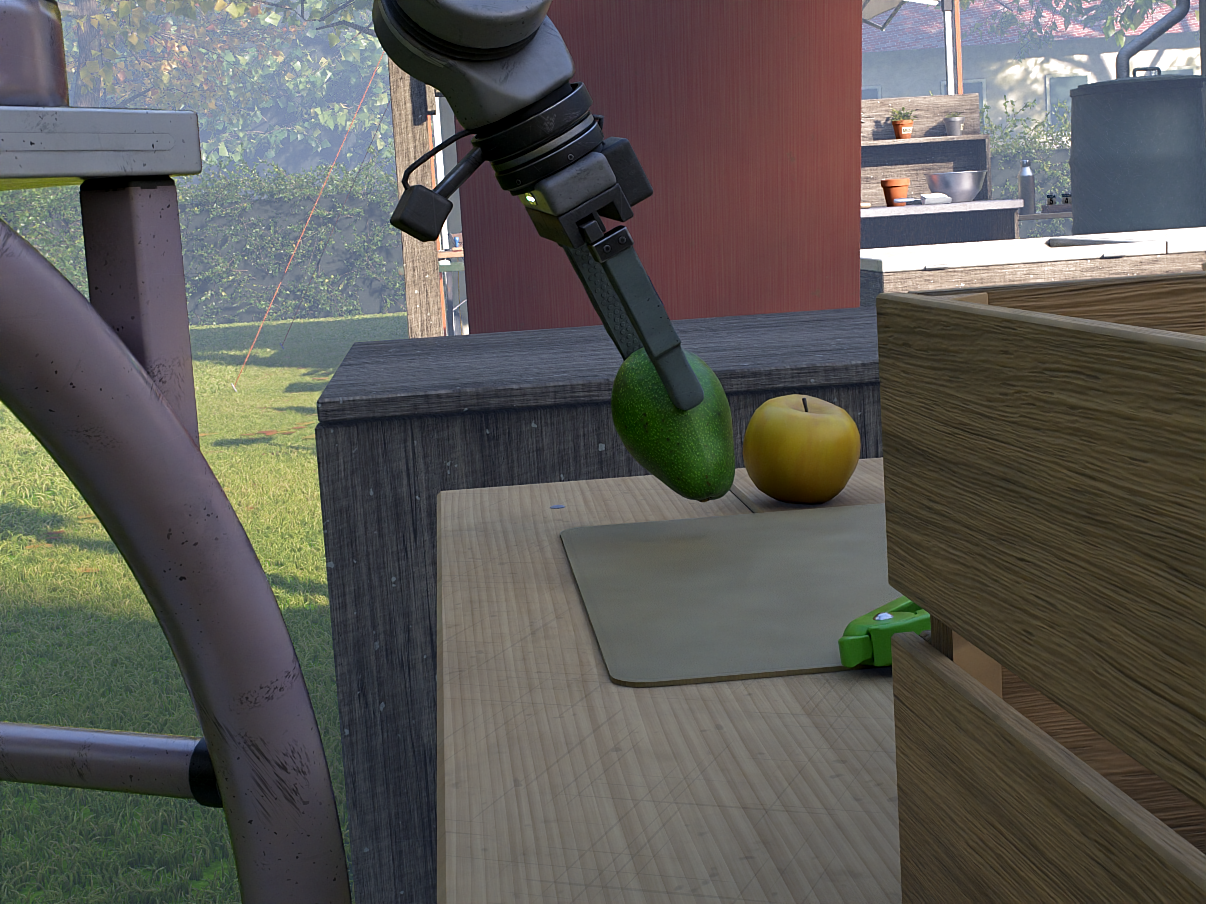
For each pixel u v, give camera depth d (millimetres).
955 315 402
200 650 757
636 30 2666
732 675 762
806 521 1102
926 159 8060
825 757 651
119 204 709
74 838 2903
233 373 11691
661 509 1192
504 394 1621
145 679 3901
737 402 1650
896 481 460
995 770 399
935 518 429
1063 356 340
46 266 653
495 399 1621
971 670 458
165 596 742
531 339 2168
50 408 670
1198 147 7672
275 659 773
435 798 1670
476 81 986
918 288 5058
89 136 673
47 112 653
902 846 482
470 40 971
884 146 8037
